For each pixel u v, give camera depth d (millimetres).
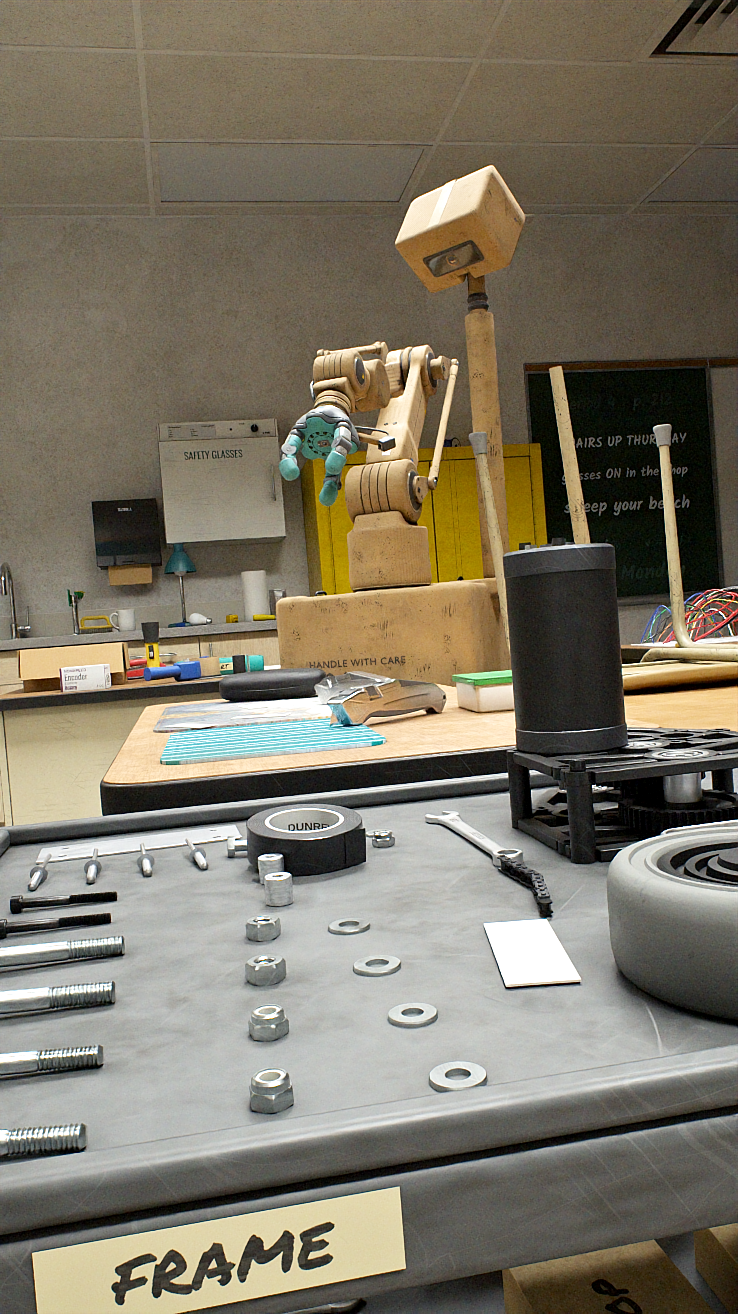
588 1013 300
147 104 3725
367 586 1749
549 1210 228
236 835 598
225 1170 214
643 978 305
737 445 5261
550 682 537
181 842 590
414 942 378
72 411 4663
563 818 557
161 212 4676
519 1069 266
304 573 4874
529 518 4591
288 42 3401
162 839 603
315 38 3390
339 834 497
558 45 3544
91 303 4669
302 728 955
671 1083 233
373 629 1679
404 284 4936
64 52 3360
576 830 474
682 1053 244
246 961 371
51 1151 242
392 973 347
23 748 2380
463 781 678
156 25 3251
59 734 2395
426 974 343
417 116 3967
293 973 354
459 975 340
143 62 3445
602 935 370
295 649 1733
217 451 4529
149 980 359
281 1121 224
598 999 310
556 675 535
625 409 5144
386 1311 582
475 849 521
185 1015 323
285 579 4857
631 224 5146
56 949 383
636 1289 530
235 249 4784
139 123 3858
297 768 716
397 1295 595
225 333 4783
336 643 1705
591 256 5110
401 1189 222
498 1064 270
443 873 477
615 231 5131
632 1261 552
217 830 618
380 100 3824
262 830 505
